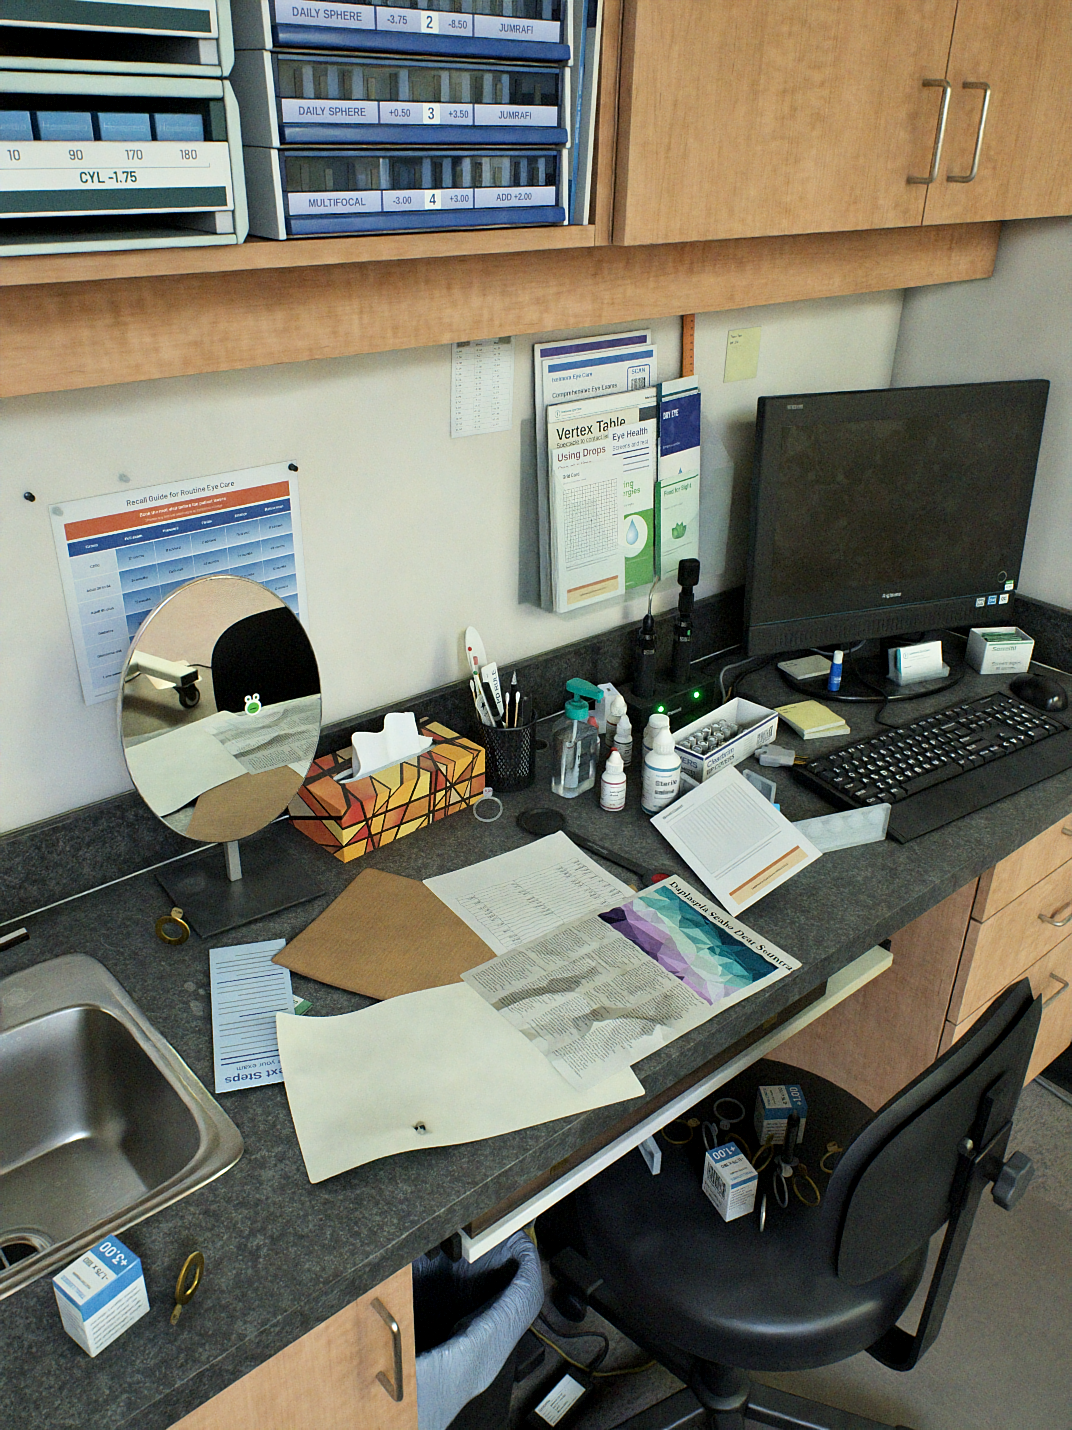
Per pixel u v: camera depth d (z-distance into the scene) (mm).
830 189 1287
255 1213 970
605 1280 1281
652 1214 1283
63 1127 1212
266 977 1221
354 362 1352
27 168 765
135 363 1030
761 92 1166
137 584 1275
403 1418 1106
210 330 1064
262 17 838
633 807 1549
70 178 784
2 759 1248
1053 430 1876
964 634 2082
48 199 780
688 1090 1280
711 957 1272
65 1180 1178
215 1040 1138
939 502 1830
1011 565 1930
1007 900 1669
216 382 1251
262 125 878
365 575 1473
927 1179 1041
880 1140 994
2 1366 849
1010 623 2008
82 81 771
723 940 1303
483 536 1579
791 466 1710
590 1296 1682
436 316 1217
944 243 1759
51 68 759
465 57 982
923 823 1517
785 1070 1488
